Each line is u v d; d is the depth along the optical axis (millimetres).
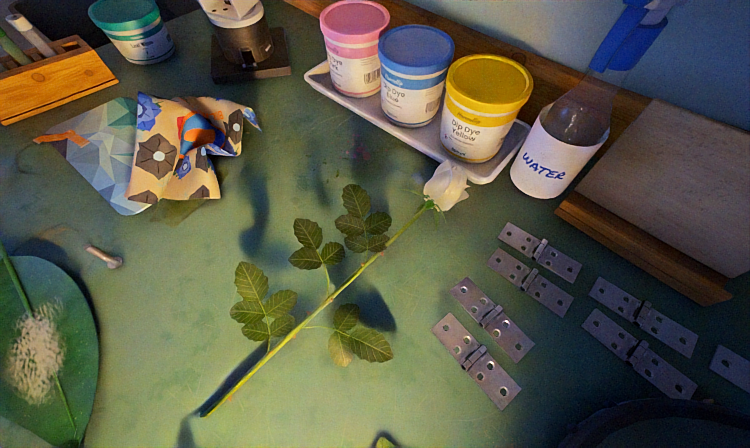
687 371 323
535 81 462
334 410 304
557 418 300
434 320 348
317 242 349
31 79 496
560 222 414
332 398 309
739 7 323
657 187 361
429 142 487
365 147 486
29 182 450
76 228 412
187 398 310
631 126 353
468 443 290
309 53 620
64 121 510
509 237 400
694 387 314
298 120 519
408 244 398
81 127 504
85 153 475
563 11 409
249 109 462
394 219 417
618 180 382
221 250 394
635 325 341
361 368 323
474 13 481
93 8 556
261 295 322
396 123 501
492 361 324
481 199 434
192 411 304
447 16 512
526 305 357
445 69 438
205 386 315
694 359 328
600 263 383
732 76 353
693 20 345
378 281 372
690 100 384
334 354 319
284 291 336
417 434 294
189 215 422
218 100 472
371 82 522
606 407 283
